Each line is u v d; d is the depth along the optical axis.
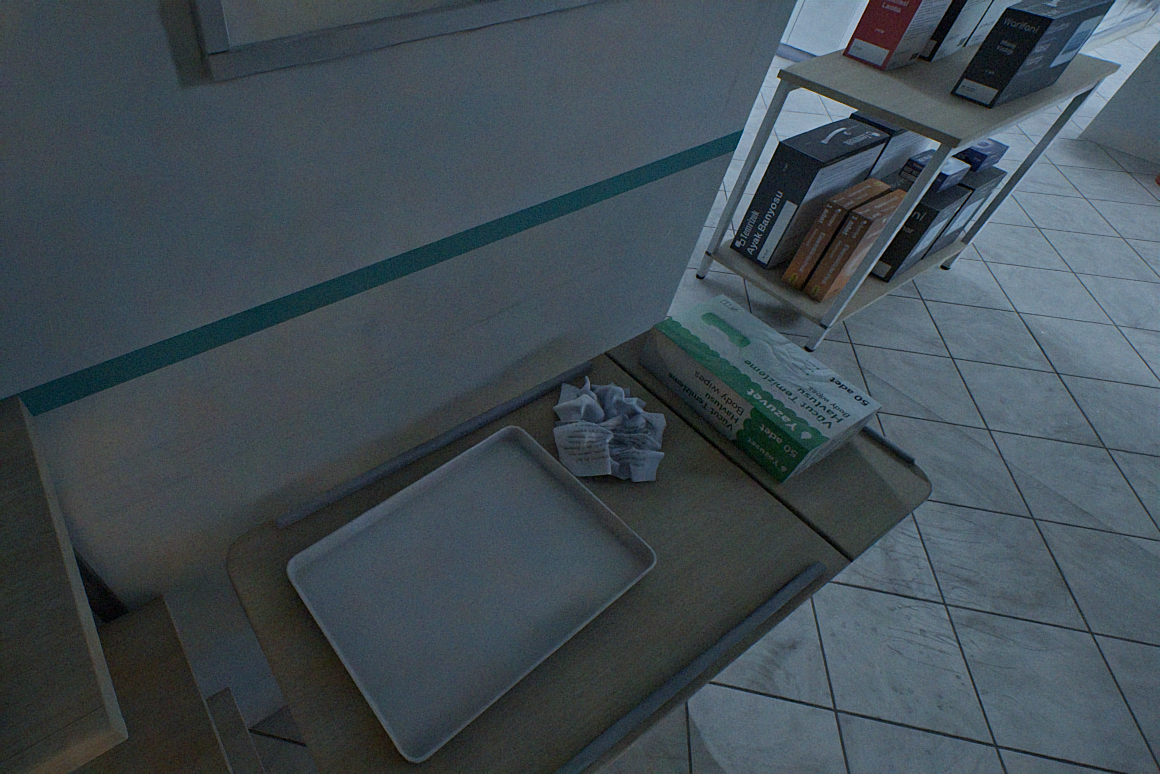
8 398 0.501
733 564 0.679
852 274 1.845
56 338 0.490
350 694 0.587
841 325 2.155
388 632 0.623
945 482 1.719
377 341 0.705
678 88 0.703
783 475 0.742
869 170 2.077
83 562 0.663
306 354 0.656
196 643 0.933
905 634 1.434
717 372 0.778
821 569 0.662
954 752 1.272
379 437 0.837
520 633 0.624
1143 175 2.875
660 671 0.603
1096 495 1.694
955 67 1.792
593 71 0.616
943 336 2.121
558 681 0.596
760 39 0.726
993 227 2.574
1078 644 1.422
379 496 0.734
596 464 0.740
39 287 0.457
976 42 1.918
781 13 0.716
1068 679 1.370
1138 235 2.543
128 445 0.603
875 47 1.766
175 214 0.477
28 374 0.497
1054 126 1.962
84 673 0.349
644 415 0.777
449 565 0.673
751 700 1.336
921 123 1.548
